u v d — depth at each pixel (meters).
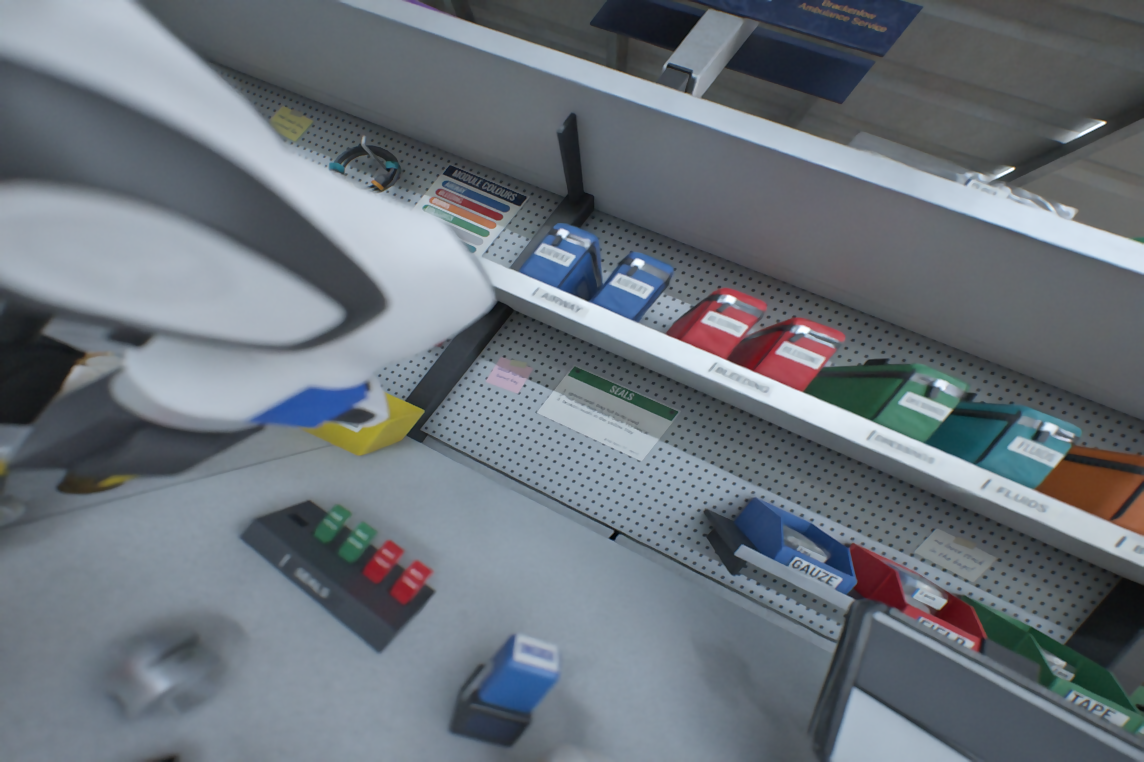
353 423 0.215
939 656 0.245
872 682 0.239
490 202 0.587
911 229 0.326
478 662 0.231
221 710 0.156
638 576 0.430
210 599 0.198
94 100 0.060
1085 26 0.966
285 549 0.233
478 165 0.596
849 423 0.302
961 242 0.316
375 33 0.387
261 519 0.245
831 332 0.321
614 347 0.448
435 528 0.348
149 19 0.105
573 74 0.327
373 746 0.167
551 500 0.612
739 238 0.467
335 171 0.572
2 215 0.060
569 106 0.366
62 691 0.142
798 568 0.398
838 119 1.509
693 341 0.334
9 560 0.175
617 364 0.552
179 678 0.146
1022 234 0.279
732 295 0.332
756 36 0.605
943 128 1.344
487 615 0.272
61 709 0.137
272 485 0.307
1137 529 0.286
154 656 0.150
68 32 0.071
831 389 0.396
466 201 0.592
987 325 0.416
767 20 0.518
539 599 0.314
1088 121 1.157
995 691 0.234
